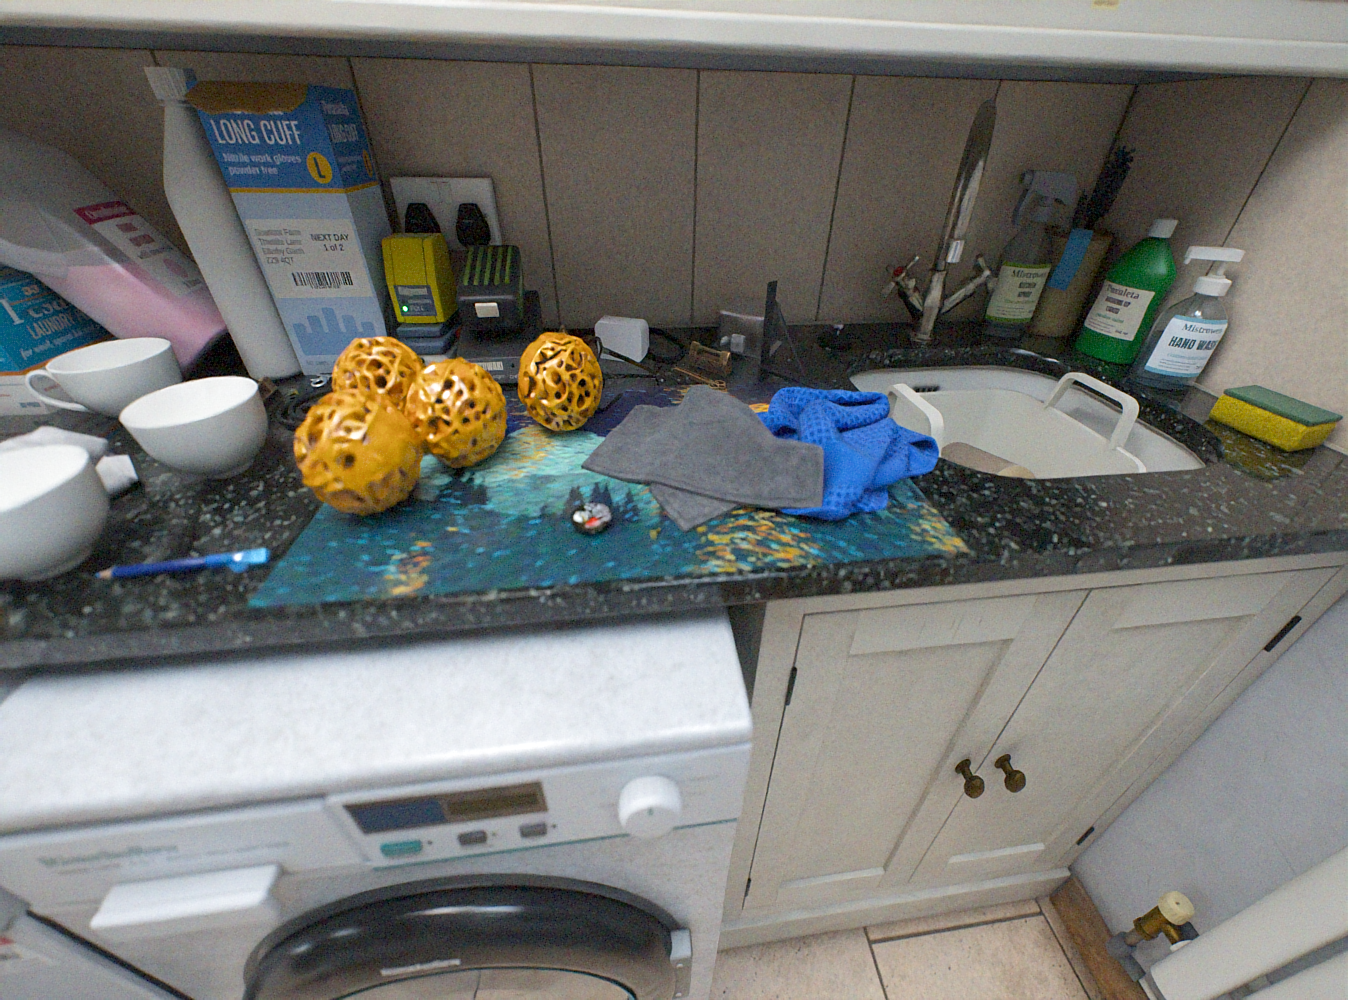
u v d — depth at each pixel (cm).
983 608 51.1
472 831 38.7
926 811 75.8
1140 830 83.8
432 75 66.9
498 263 65.2
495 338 67.2
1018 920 99.4
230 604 36.6
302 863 38.0
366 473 40.3
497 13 40.9
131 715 35.8
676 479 48.3
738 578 39.8
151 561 39.9
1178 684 66.4
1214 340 66.4
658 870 48.1
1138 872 84.5
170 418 49.0
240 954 46.5
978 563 42.2
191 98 50.6
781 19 43.3
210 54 63.2
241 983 50.0
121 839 33.5
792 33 43.9
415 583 38.5
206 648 36.6
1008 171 82.1
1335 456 56.6
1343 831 59.4
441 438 46.0
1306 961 63.3
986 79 75.1
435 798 35.4
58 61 61.8
